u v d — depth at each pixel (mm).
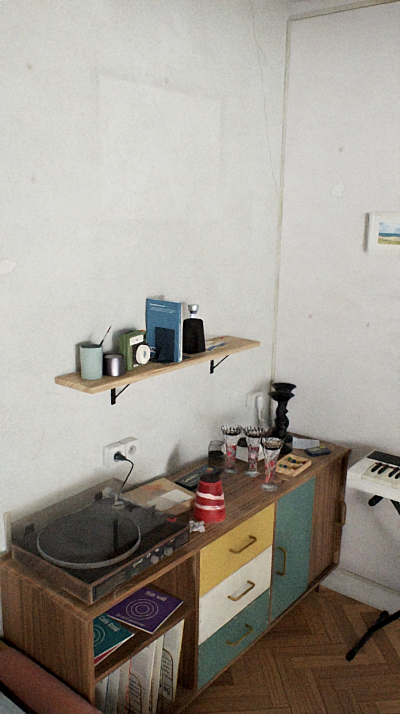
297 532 2506
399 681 2380
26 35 1677
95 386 1855
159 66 2080
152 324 2199
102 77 1902
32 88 1720
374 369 2647
